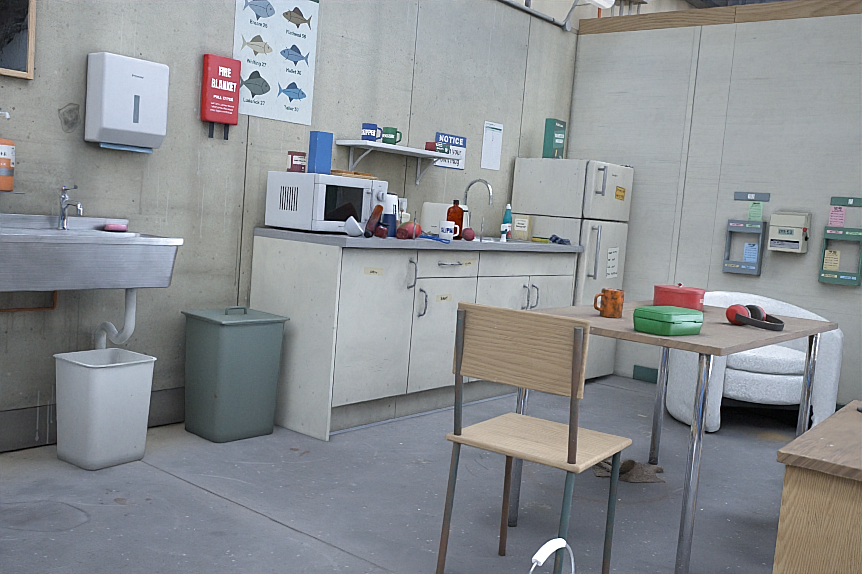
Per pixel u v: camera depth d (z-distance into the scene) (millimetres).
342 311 3727
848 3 4968
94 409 3084
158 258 3191
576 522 2990
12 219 3127
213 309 3900
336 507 2947
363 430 3977
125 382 3171
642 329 2576
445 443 3868
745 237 5375
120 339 3305
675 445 4163
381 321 3937
